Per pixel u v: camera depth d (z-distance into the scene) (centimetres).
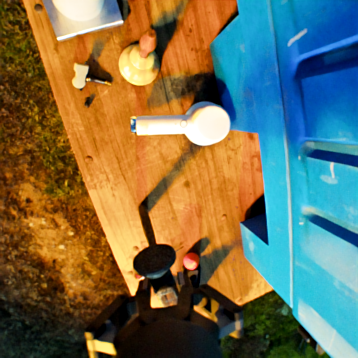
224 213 55.9
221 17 43.1
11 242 96.7
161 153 47.4
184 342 11.2
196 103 43.6
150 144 46.3
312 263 30.0
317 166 24.5
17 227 95.8
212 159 51.1
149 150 46.6
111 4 36.0
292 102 25.2
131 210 48.9
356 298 23.4
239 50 32.9
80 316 116.7
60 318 113.3
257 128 35.4
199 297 21.0
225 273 61.6
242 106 37.7
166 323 12.7
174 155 48.3
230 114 43.1
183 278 23.9
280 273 41.5
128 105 43.0
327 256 26.7
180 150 48.4
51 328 112.8
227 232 57.8
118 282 117.1
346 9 15.8
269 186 37.1
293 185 29.8
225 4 42.6
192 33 42.5
